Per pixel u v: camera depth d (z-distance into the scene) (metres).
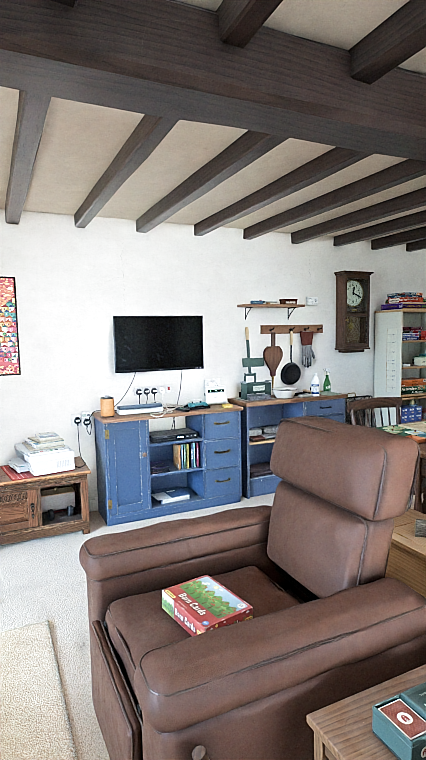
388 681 1.150
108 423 3.352
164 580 1.752
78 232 3.529
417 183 2.901
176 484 3.985
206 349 4.044
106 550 1.668
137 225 3.661
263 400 3.981
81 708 1.756
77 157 2.378
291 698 1.120
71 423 3.598
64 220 3.480
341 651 1.177
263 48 1.362
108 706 1.332
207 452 3.697
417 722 0.952
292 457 1.713
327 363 4.590
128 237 3.687
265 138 1.973
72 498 3.500
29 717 1.707
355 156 2.204
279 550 1.760
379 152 1.807
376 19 1.360
